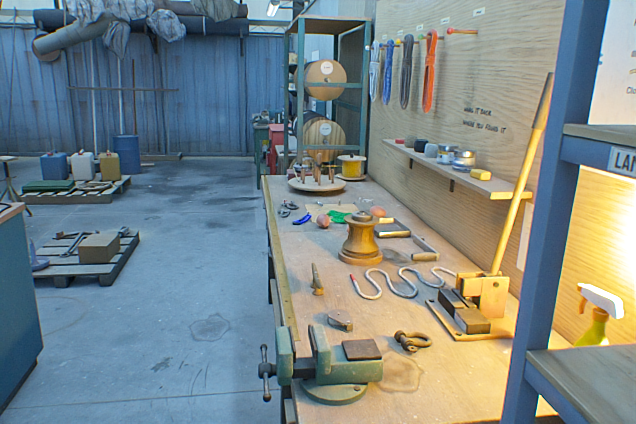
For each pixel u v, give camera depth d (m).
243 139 9.039
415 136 2.190
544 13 1.309
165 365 2.597
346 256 1.717
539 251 0.642
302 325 1.279
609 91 1.079
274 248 1.836
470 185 1.483
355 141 3.713
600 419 0.542
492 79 1.591
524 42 1.405
